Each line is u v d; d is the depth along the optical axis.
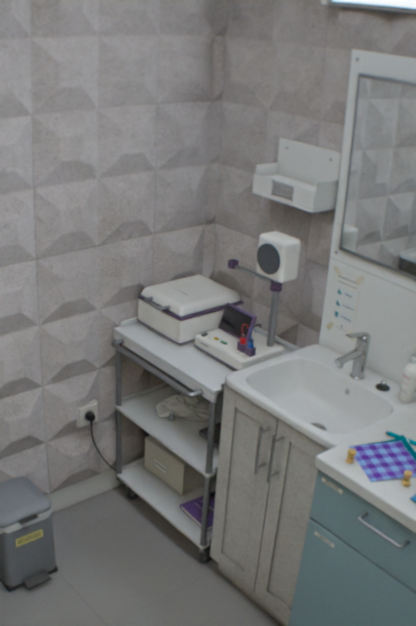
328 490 1.914
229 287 2.922
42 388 2.717
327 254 2.422
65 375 2.746
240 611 2.590
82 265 2.558
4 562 2.559
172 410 2.791
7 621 2.504
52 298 2.544
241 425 2.324
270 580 2.443
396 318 2.234
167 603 2.617
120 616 2.553
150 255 2.744
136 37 2.281
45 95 2.173
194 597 2.647
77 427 2.895
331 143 2.247
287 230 2.529
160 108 2.472
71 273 2.535
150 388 2.979
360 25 1.982
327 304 2.458
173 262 2.798
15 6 1.958
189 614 2.573
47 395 2.739
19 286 2.427
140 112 2.423
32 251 2.424
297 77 2.251
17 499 2.565
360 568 1.895
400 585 1.789
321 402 2.424
